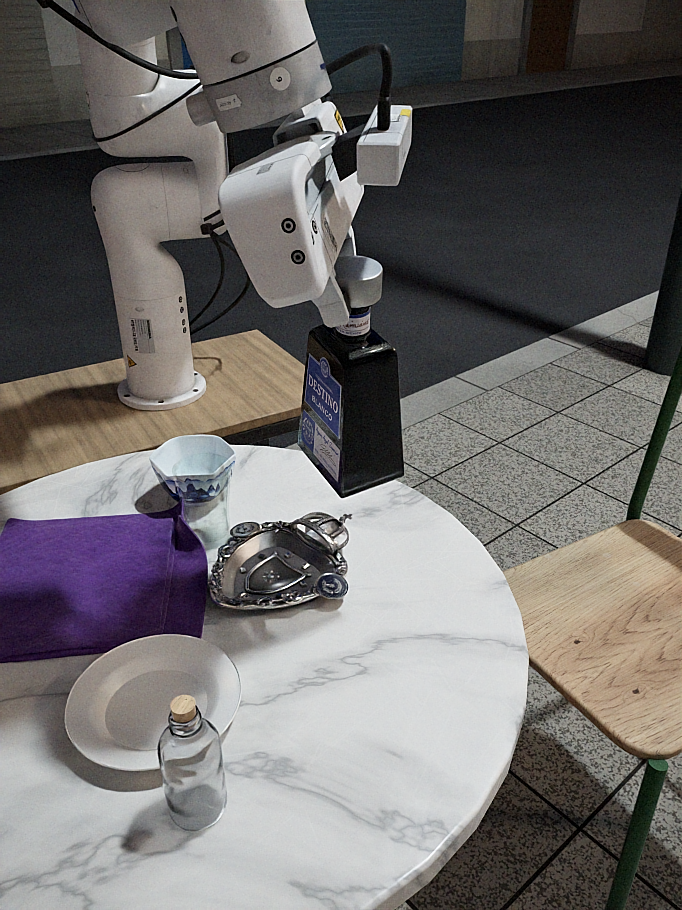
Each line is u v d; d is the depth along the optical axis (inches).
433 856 19.58
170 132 35.74
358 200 22.79
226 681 23.65
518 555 75.17
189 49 18.00
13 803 20.78
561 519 80.24
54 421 41.64
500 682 24.42
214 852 19.63
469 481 86.31
